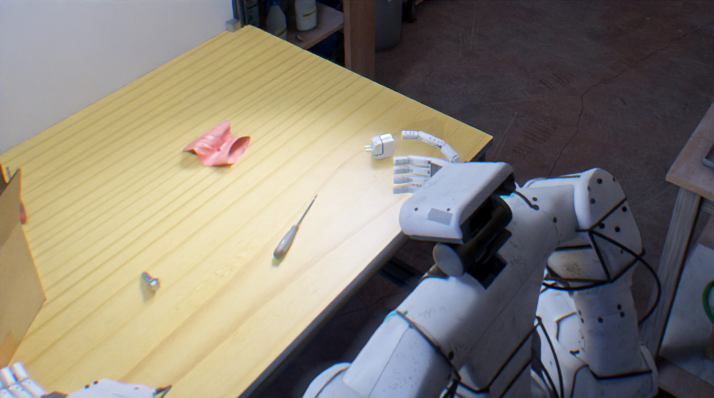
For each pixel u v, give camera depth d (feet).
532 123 10.274
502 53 11.664
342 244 4.986
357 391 2.815
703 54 11.932
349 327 7.471
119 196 5.241
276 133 5.875
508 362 3.313
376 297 7.787
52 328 4.358
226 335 4.378
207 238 4.970
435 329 2.909
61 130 5.777
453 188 3.071
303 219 5.150
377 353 2.876
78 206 5.145
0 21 5.206
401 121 6.074
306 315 4.517
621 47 11.975
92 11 5.792
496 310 3.122
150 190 5.303
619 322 3.646
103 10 5.871
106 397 3.484
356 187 5.430
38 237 4.905
